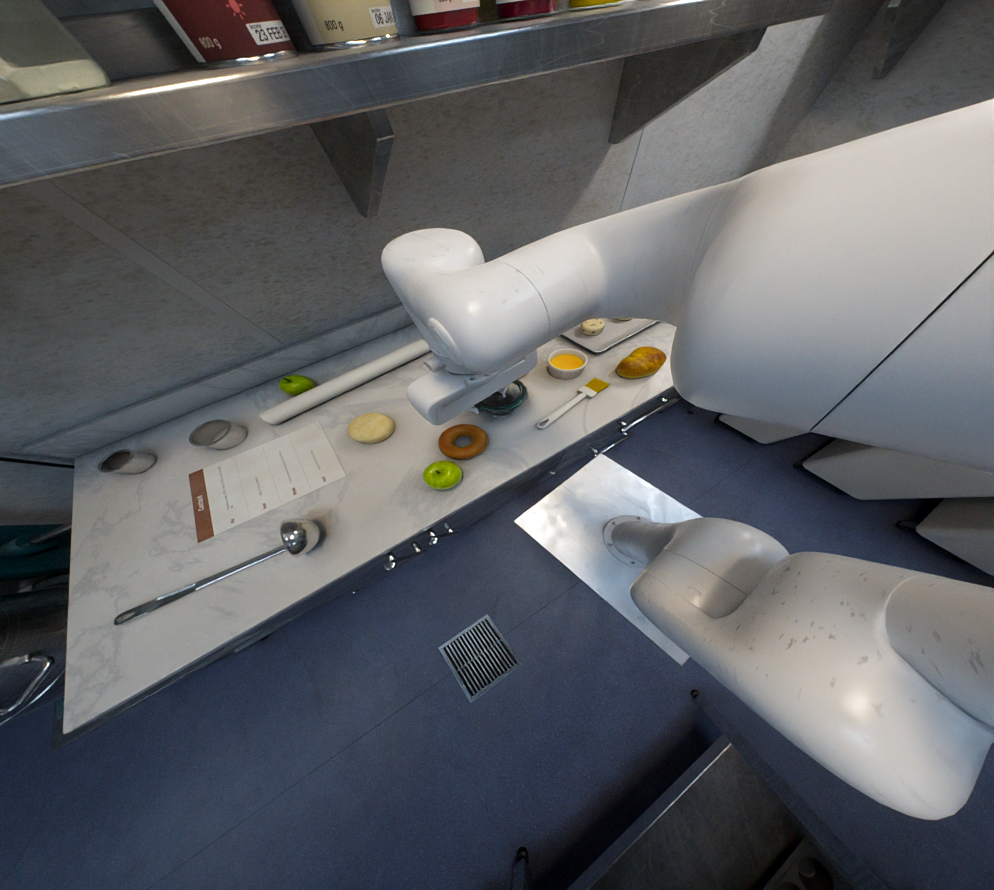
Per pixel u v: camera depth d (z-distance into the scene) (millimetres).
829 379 52
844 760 120
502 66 278
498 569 1167
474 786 847
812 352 51
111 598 433
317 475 523
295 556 403
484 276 139
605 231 146
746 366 60
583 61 308
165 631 403
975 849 724
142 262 420
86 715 358
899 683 126
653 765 843
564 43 288
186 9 222
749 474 1305
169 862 813
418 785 857
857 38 755
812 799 787
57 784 918
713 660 171
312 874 782
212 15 225
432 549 1230
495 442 534
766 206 53
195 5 220
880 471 972
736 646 165
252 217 442
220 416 626
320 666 1035
